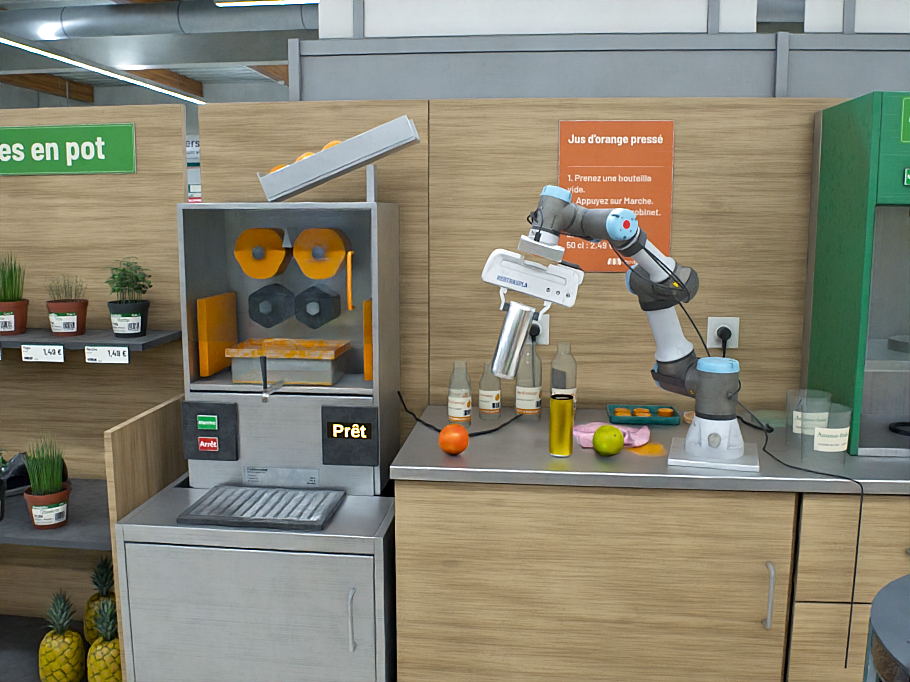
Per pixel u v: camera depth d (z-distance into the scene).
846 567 1.728
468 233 2.281
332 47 2.315
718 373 1.784
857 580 1.730
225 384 2.089
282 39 9.393
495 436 2.027
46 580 2.575
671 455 1.819
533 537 1.791
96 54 9.643
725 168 2.185
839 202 1.946
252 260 2.139
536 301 2.288
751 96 2.223
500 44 2.266
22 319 2.321
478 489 1.788
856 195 1.837
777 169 2.171
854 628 1.745
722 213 2.202
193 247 2.101
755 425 2.100
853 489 1.689
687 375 1.856
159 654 1.906
